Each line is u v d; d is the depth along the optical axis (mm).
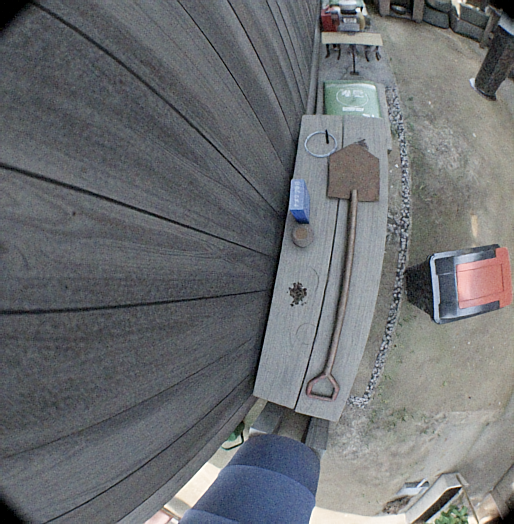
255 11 305
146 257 273
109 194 197
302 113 947
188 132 292
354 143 727
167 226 303
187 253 361
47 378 125
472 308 470
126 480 200
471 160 806
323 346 724
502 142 651
